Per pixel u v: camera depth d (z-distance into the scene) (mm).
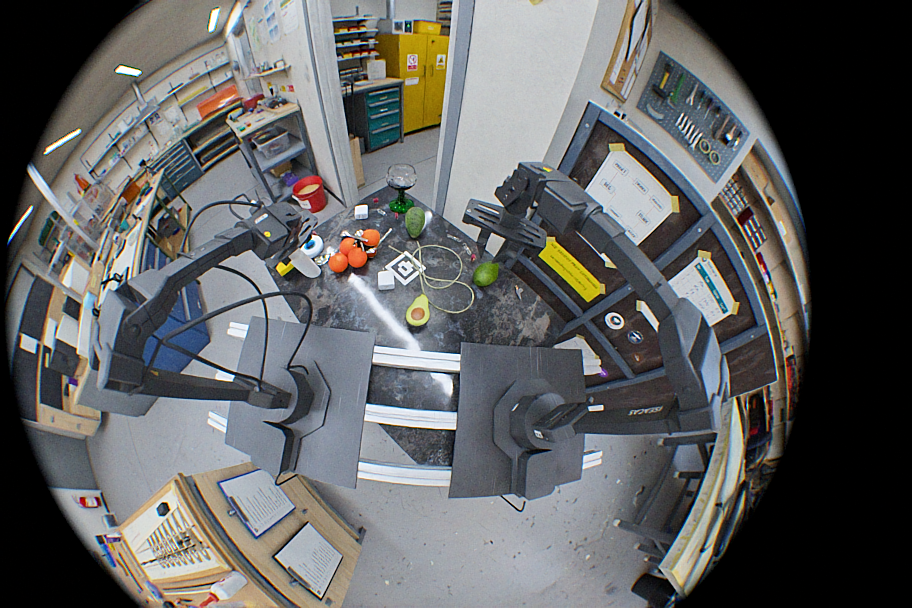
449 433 488
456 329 602
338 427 449
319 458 415
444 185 828
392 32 1211
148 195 1065
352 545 650
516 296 647
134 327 92
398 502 957
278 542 394
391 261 692
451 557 771
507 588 585
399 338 590
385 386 537
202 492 325
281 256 438
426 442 479
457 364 522
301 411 416
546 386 479
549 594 464
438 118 2523
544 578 574
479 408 471
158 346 118
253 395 301
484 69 369
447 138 647
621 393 666
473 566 724
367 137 2100
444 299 639
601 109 249
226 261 1635
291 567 317
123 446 720
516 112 415
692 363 85
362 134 2120
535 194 215
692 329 92
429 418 475
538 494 329
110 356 66
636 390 582
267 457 361
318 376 489
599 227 168
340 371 505
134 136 1097
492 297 644
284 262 462
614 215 406
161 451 860
